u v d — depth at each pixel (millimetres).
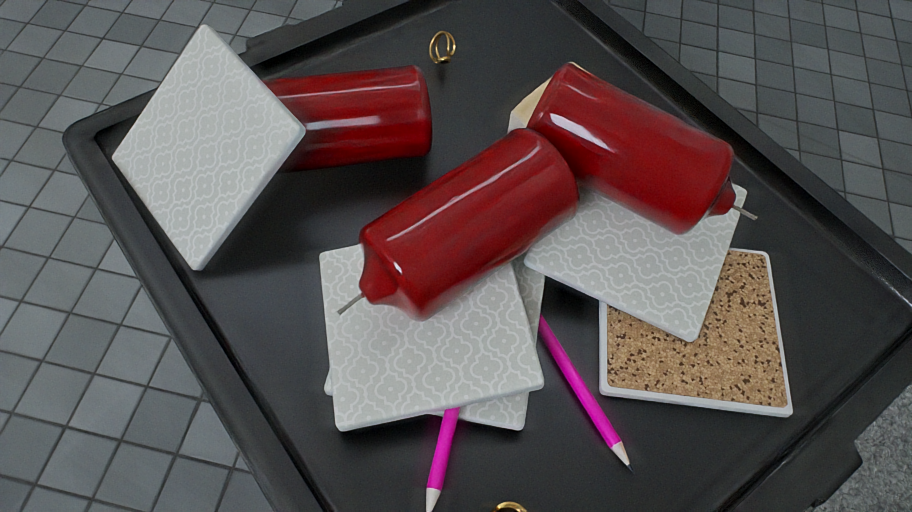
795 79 880
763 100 854
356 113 378
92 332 628
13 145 736
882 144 828
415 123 386
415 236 303
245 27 858
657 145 334
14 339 619
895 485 595
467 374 324
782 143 817
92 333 628
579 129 339
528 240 327
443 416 324
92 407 592
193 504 556
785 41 919
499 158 323
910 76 899
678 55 889
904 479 600
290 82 381
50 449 570
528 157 321
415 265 301
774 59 897
